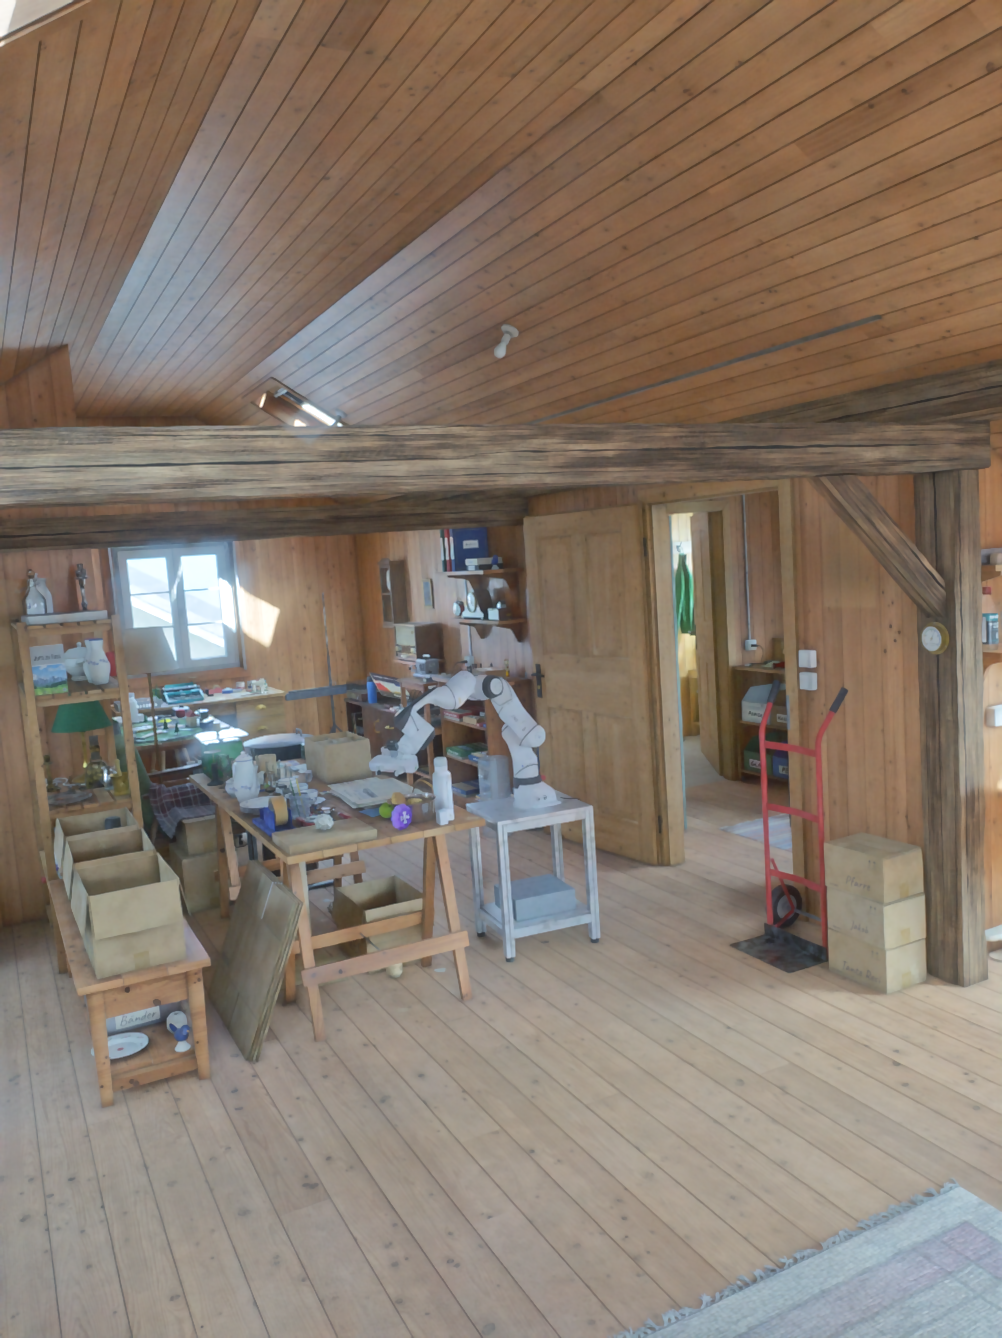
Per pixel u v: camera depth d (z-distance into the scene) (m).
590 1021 3.948
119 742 6.012
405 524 6.375
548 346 4.942
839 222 3.287
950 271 3.279
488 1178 2.996
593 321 4.538
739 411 4.729
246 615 9.406
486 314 4.910
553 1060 3.664
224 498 2.689
